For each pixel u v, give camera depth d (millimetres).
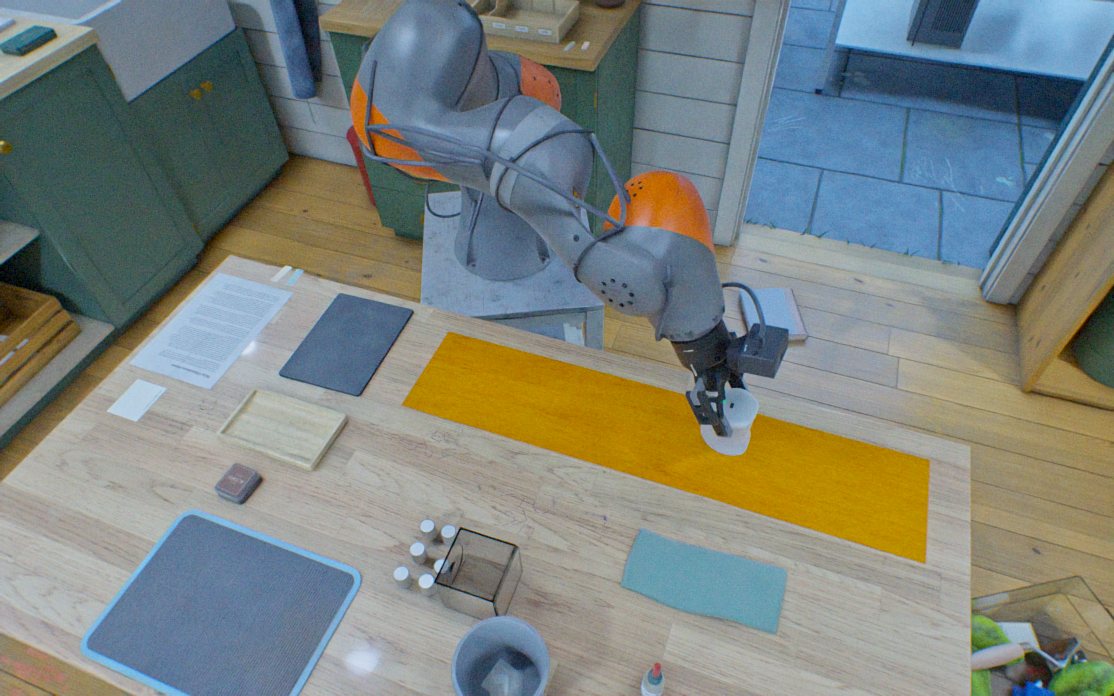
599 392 1107
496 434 1062
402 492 1001
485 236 1477
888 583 895
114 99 2122
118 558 948
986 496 1944
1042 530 1875
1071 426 2085
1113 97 1848
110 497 1010
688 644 853
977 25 3270
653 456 1027
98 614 899
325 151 3063
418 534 958
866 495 976
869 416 2129
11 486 1028
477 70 948
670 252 799
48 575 936
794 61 3563
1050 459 2015
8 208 2013
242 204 2886
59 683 1693
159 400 1124
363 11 2048
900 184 2873
